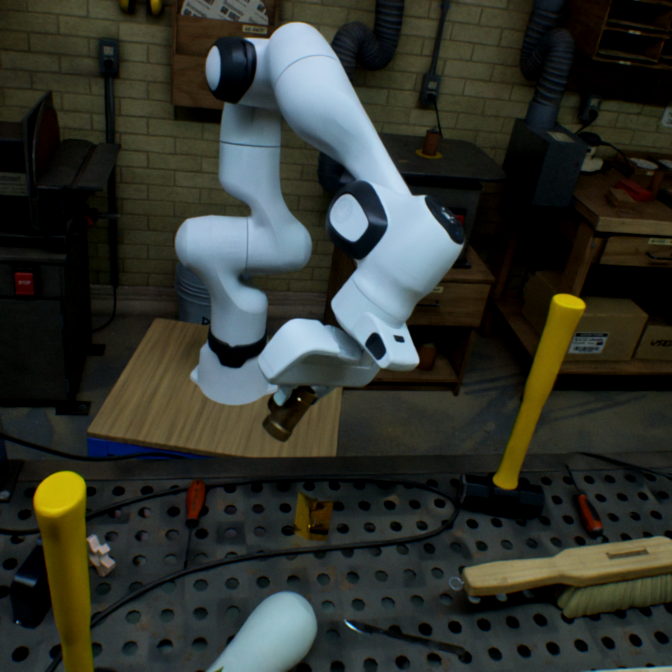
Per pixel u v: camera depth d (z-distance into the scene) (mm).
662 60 2370
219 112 2502
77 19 2267
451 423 2506
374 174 942
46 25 2260
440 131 2571
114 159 2109
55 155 2068
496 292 2967
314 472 1031
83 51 2321
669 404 2814
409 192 925
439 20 2464
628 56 2336
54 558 479
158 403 1313
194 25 2251
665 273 3233
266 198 1175
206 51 2299
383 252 761
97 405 2328
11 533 799
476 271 2423
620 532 1008
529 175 2360
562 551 867
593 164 2590
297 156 2637
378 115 2606
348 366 850
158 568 847
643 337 2659
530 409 915
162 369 1408
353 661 774
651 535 1012
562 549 964
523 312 2902
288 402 843
